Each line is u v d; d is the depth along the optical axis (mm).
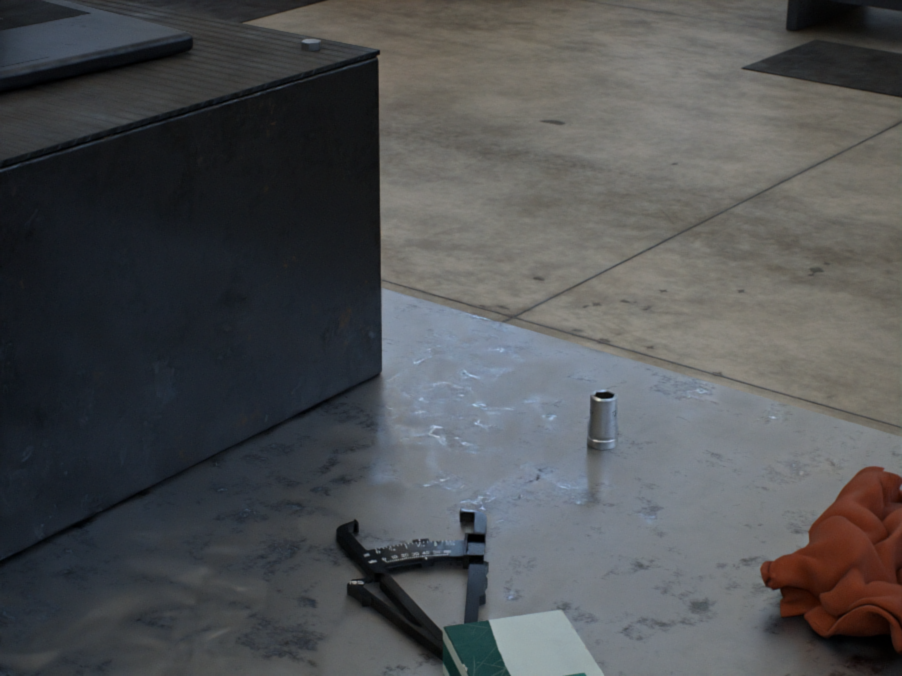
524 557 1148
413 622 1071
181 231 1196
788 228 5303
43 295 1113
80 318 1142
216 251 1227
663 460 1275
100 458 1186
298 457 1277
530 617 1024
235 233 1238
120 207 1147
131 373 1190
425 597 1103
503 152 5994
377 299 1383
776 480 1247
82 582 1117
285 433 1313
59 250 1115
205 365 1245
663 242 5187
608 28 7652
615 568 1136
